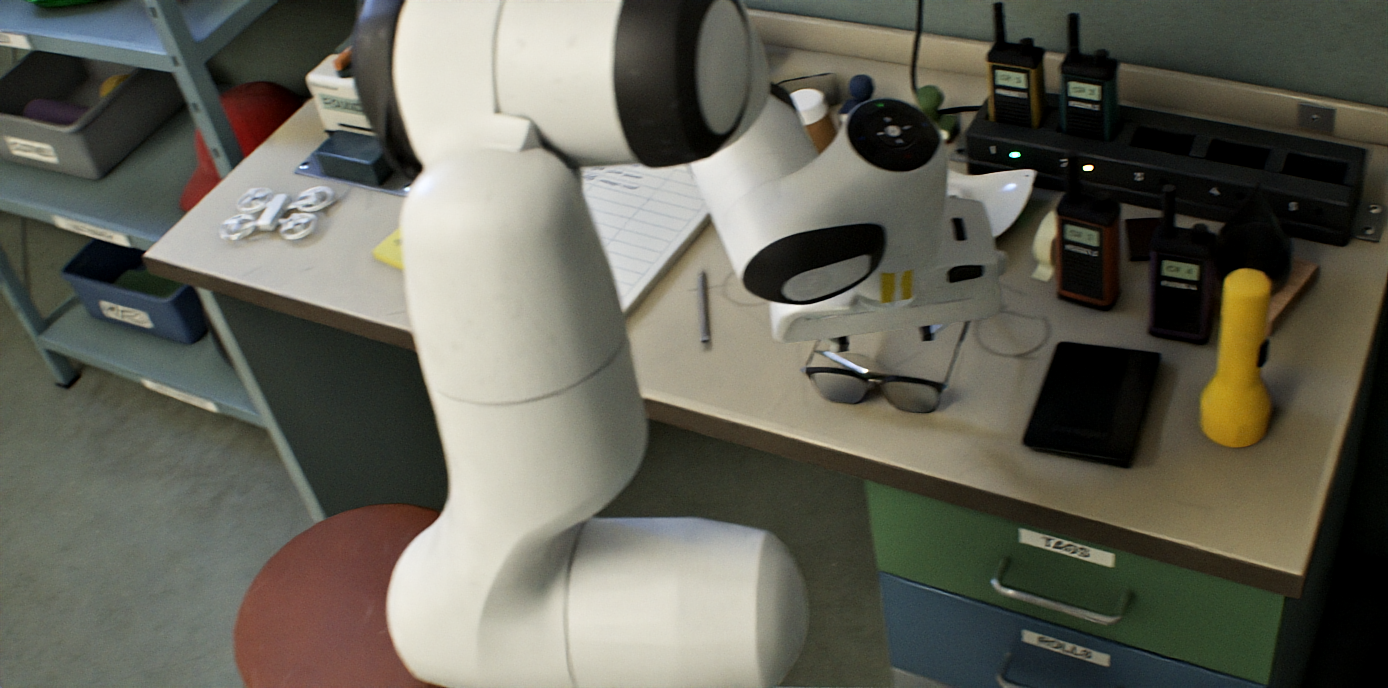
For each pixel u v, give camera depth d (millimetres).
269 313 2006
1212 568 1242
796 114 1172
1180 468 1302
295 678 1691
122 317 2739
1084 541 1325
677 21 711
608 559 854
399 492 2345
